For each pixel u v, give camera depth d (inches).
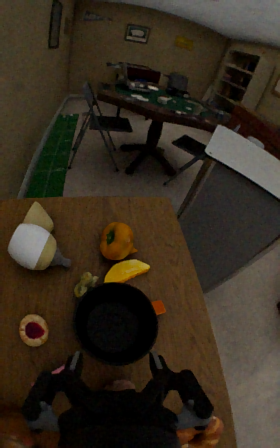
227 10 40.44
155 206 18.83
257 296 47.02
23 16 19.94
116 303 11.75
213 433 6.05
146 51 100.54
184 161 84.54
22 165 50.50
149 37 90.45
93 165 68.51
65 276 12.63
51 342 9.61
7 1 10.58
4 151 36.51
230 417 7.55
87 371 9.01
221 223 24.74
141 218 17.47
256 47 68.72
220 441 6.17
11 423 4.11
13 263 12.14
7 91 30.39
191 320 12.37
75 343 9.97
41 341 9.07
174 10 64.92
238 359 34.68
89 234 15.25
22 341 9.07
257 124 75.15
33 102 50.79
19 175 48.71
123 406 3.50
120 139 85.92
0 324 9.23
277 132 66.80
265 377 31.20
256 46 68.26
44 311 10.73
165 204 19.33
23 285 11.39
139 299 10.41
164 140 95.09
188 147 57.55
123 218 17.03
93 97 56.35
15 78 32.10
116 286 10.09
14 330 9.33
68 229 15.11
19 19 19.28
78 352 6.32
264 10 24.49
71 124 88.76
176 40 93.13
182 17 75.02
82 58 97.43
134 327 11.00
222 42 91.87
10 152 40.22
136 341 10.33
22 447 2.78
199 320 12.45
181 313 12.61
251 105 88.47
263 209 19.72
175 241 16.60
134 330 10.87
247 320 41.79
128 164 73.13
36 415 2.58
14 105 36.59
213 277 34.00
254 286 49.08
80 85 116.09
